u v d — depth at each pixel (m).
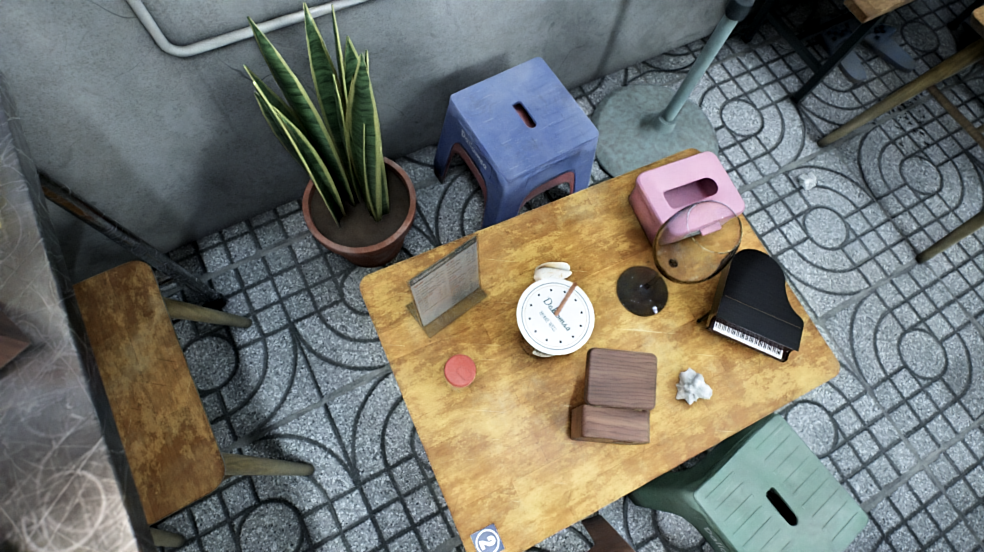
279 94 1.014
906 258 1.460
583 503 0.699
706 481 0.936
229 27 0.839
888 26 1.696
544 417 0.733
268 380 1.194
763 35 1.702
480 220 1.380
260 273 1.278
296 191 1.320
